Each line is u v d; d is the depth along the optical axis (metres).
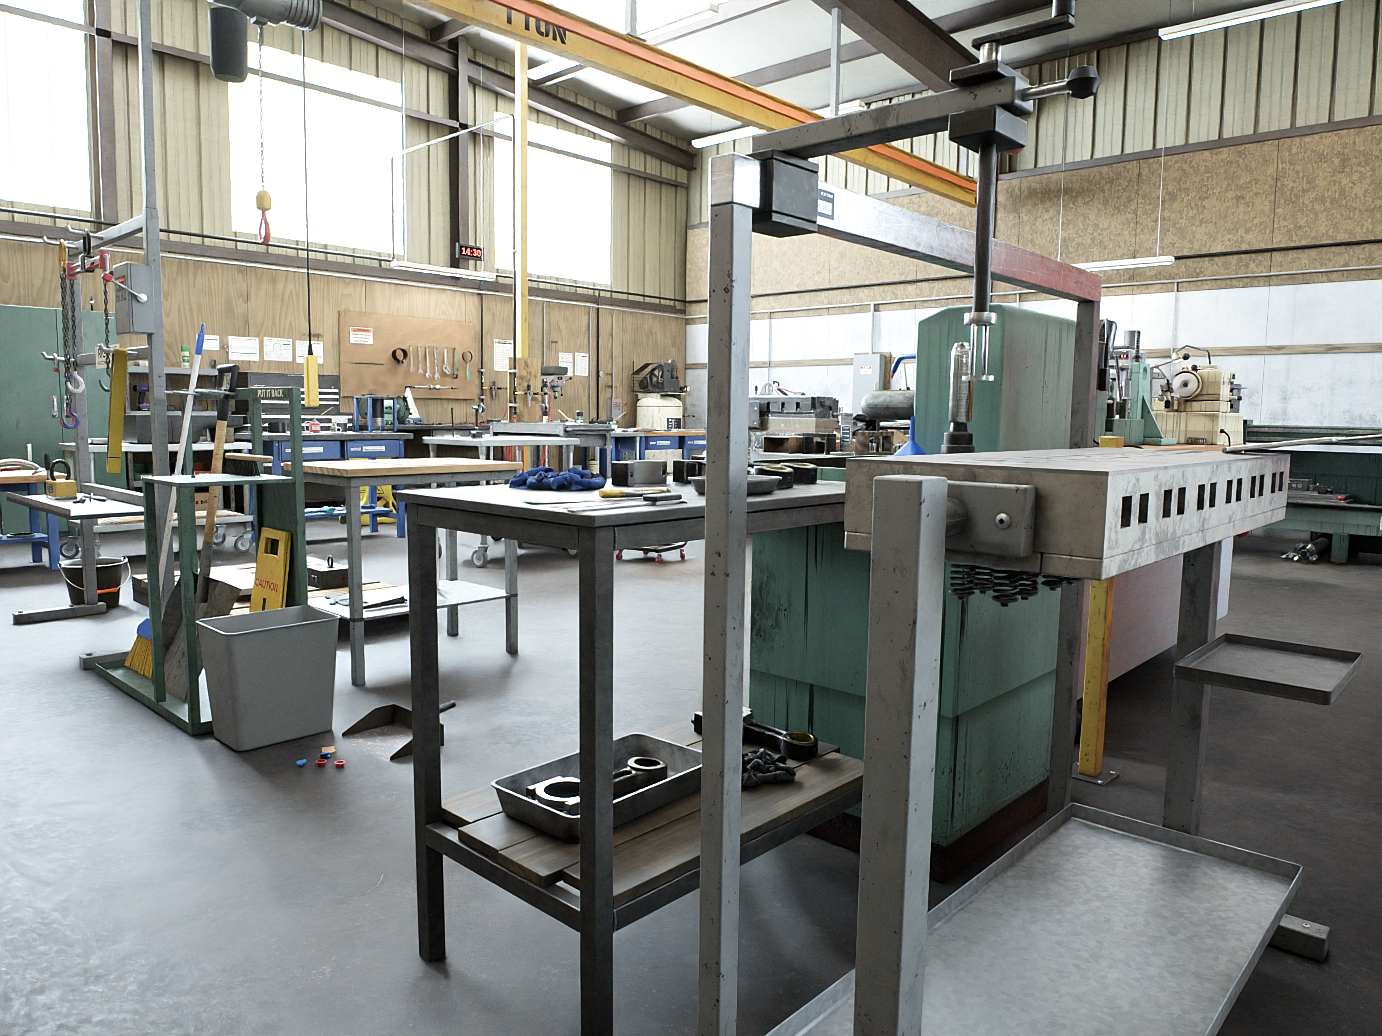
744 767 1.927
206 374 8.416
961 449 2.051
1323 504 7.088
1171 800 1.987
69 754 2.825
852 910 2.011
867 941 1.080
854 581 2.230
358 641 3.582
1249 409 8.737
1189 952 1.581
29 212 7.549
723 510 1.192
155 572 3.177
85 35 7.958
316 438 7.187
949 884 2.128
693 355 13.377
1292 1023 1.627
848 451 4.028
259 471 3.233
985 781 2.242
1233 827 2.434
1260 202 8.527
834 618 2.276
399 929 1.907
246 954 1.803
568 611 5.023
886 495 1.020
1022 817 2.431
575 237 12.111
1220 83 8.849
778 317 12.312
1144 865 1.897
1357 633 4.719
